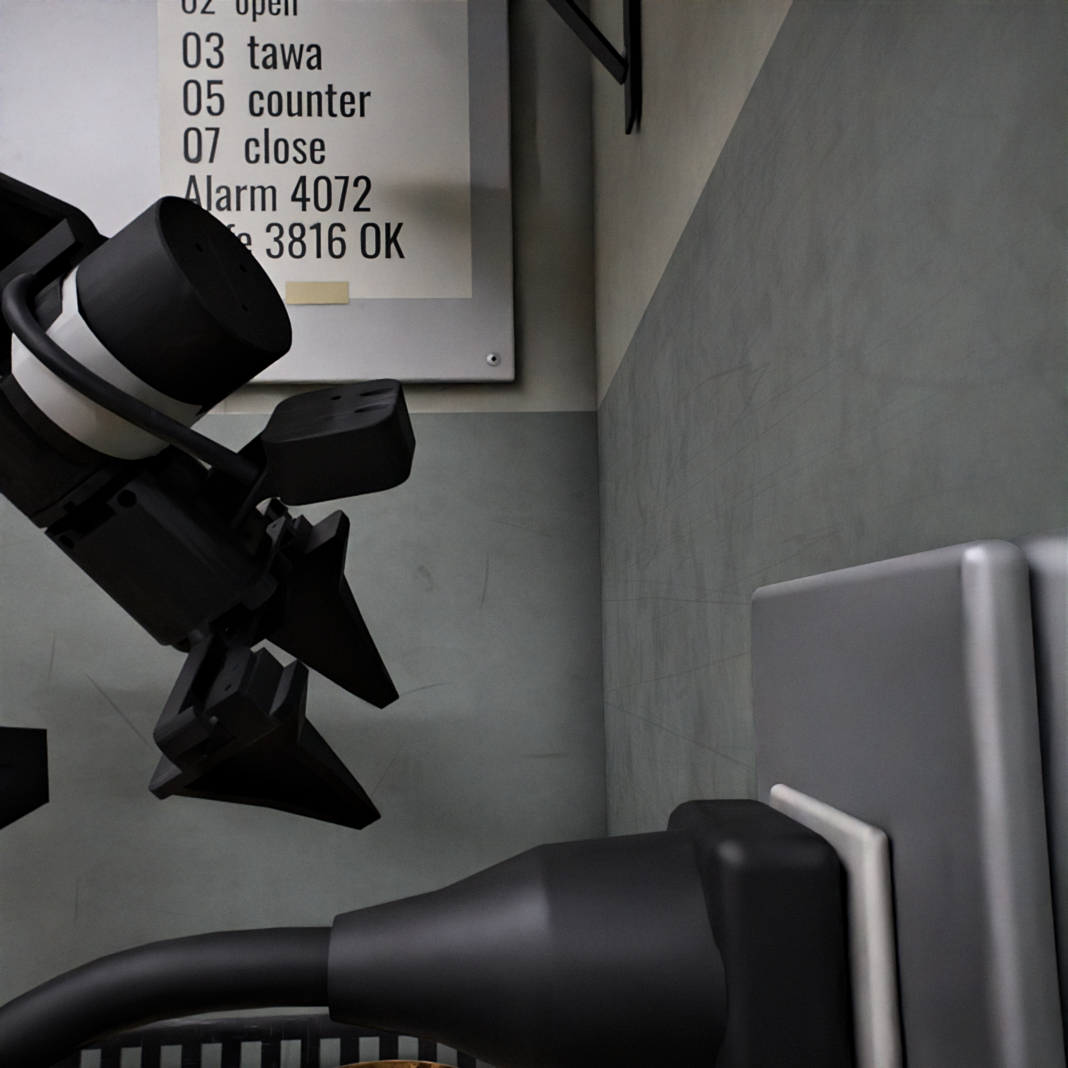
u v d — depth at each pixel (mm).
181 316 371
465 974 107
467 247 855
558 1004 104
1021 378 187
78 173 852
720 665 425
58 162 853
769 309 347
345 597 509
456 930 109
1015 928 83
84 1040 111
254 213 853
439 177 859
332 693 839
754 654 151
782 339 332
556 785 838
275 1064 743
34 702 833
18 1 862
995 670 84
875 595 104
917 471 231
